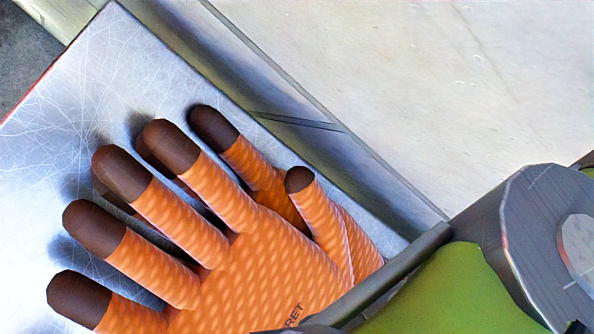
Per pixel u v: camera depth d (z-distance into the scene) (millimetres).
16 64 933
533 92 123
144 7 300
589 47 97
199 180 209
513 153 159
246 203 219
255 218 218
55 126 215
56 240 205
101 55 232
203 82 258
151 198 197
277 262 216
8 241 195
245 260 211
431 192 256
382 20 142
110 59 234
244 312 204
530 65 115
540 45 107
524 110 133
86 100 224
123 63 237
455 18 120
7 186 199
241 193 220
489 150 169
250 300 206
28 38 954
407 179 262
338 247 235
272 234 218
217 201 212
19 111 207
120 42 238
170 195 204
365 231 297
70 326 201
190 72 255
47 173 209
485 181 196
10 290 192
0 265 192
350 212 293
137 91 238
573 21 95
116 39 237
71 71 223
